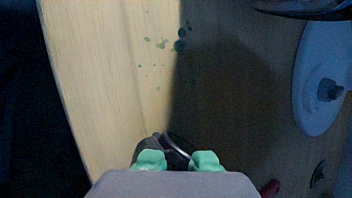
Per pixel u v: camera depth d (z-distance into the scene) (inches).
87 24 5.35
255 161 10.89
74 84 5.55
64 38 5.14
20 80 32.44
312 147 14.73
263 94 9.88
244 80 8.95
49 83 35.12
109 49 5.82
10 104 28.01
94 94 5.90
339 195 21.82
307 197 17.16
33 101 34.31
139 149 6.21
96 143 6.26
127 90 6.39
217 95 8.33
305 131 12.20
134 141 6.92
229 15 7.73
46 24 4.82
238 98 9.01
